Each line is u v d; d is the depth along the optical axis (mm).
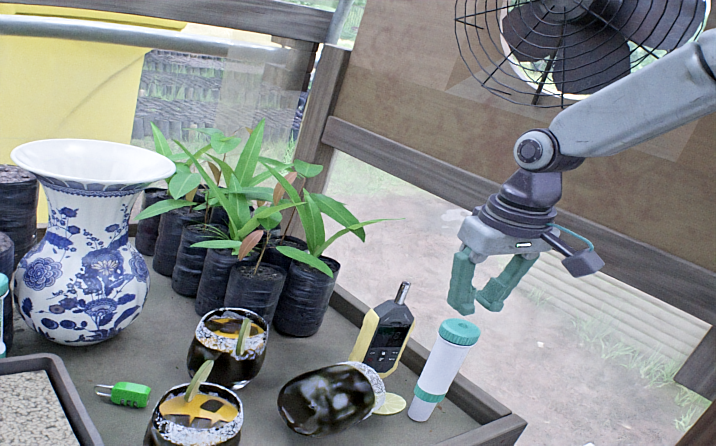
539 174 538
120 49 1787
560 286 2815
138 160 712
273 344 847
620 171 778
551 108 844
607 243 788
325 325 921
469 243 578
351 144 1161
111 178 711
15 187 812
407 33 1038
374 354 776
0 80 1527
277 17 1134
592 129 479
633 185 767
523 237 557
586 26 711
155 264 965
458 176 966
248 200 934
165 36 1079
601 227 795
